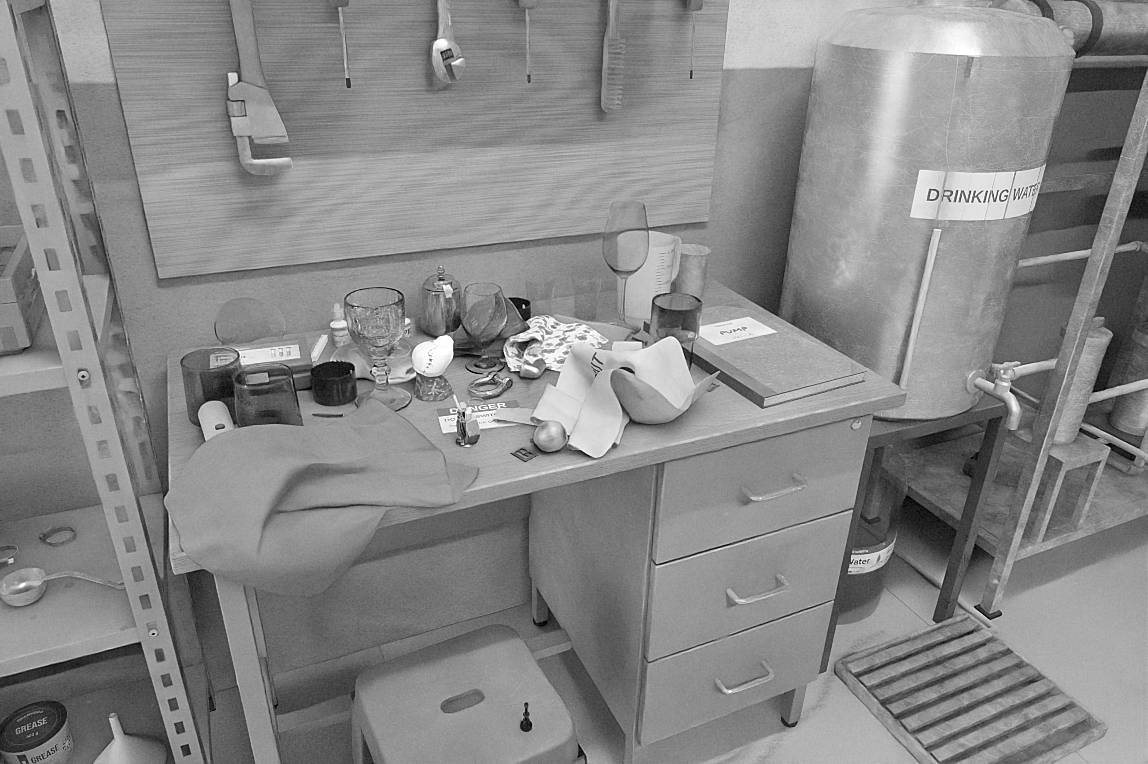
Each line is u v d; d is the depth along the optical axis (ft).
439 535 5.551
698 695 4.706
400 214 4.692
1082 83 6.624
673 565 4.154
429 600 6.011
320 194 4.462
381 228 4.680
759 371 4.240
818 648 5.025
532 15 4.538
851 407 4.093
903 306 4.789
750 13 5.131
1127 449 6.879
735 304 5.106
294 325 4.742
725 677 4.744
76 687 5.114
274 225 4.428
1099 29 5.588
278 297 4.637
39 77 3.730
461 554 5.958
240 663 3.402
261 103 3.984
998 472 7.174
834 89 4.660
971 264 4.664
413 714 3.641
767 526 4.337
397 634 6.018
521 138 4.805
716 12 4.990
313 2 4.066
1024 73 4.218
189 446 3.560
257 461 3.097
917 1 4.609
